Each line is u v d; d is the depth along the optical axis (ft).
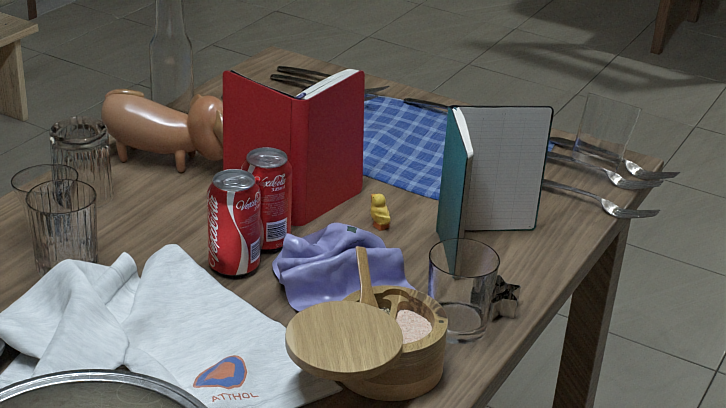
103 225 4.844
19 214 4.882
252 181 4.457
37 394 3.453
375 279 4.535
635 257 9.986
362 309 4.011
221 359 4.073
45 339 4.057
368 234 4.520
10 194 5.016
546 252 4.855
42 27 13.539
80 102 11.937
